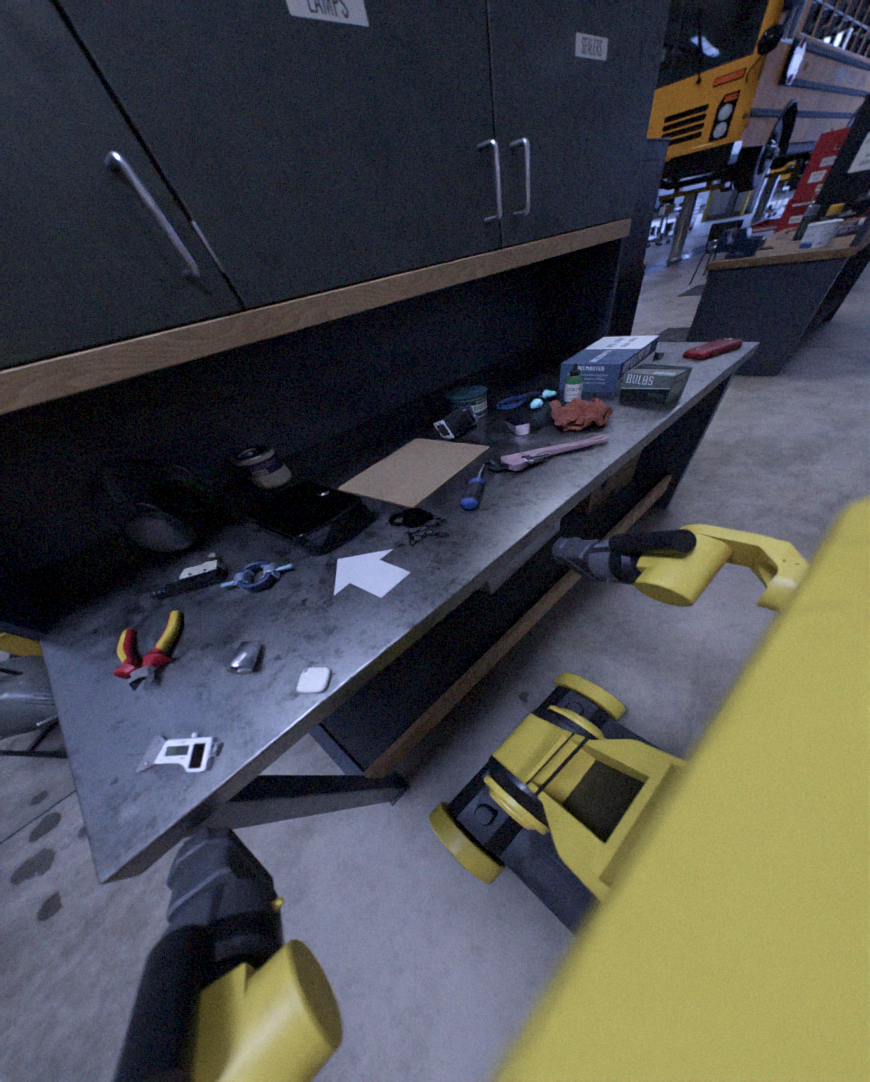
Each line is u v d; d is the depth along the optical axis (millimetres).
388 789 873
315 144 474
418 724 894
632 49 733
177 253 439
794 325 2360
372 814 957
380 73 482
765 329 2459
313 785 601
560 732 495
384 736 924
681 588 375
